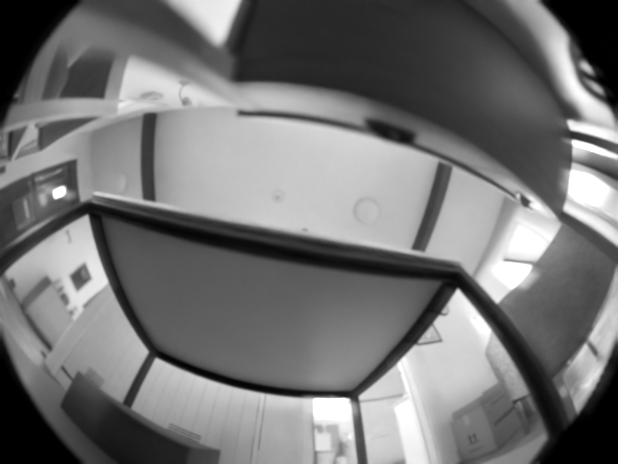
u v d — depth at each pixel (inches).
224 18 10.31
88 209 12.20
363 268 15.15
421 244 78.06
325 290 18.04
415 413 32.79
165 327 22.54
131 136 60.34
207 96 44.67
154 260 17.03
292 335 21.16
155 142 63.51
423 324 19.02
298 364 24.53
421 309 19.78
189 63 3.36
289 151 68.52
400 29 4.88
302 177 72.67
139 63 2.30
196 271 17.38
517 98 5.12
